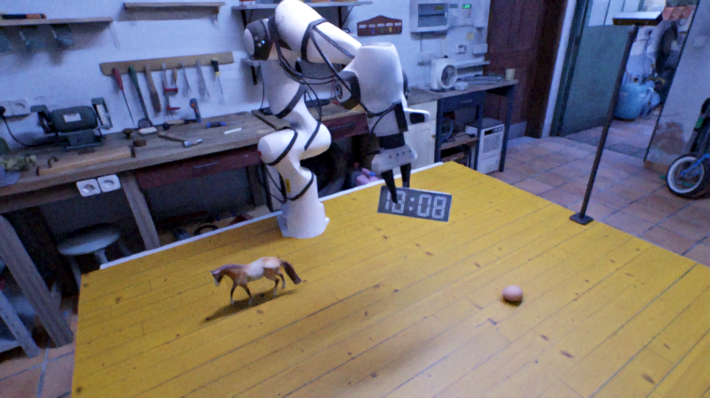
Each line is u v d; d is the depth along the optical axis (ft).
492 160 11.278
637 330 3.002
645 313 3.160
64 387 5.394
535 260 3.854
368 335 3.049
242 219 8.022
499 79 10.310
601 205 9.596
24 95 6.035
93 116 5.965
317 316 3.256
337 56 3.079
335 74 2.450
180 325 3.216
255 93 7.992
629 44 3.574
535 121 14.196
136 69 6.654
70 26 6.016
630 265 3.731
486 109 12.937
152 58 6.723
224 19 7.149
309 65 8.397
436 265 3.836
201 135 6.457
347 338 3.028
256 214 8.322
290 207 4.289
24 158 5.218
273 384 2.679
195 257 4.104
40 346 6.083
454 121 10.902
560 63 13.229
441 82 9.236
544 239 4.187
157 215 7.866
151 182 5.796
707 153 9.148
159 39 6.718
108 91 6.607
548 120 14.180
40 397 5.266
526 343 2.924
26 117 6.151
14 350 6.028
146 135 6.568
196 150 5.864
